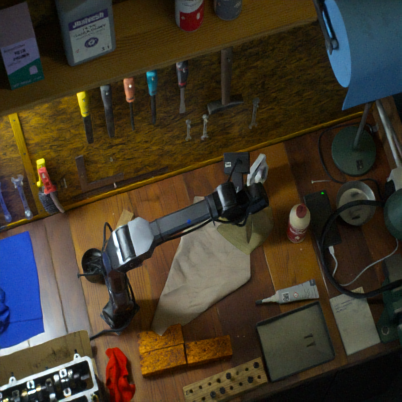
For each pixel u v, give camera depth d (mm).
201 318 2837
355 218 2928
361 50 2273
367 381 3292
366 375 3202
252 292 2864
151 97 2520
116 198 2954
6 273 2870
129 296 2710
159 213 2940
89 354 2779
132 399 2757
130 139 2706
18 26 1967
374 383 3363
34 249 2898
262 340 2814
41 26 2142
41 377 2657
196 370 2787
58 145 2604
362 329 2820
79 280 2869
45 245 2902
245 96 2712
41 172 2615
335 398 3357
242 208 2480
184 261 2885
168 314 2829
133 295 2722
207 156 2949
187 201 2954
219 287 2850
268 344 2811
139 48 2126
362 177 2986
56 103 2427
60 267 2881
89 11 1963
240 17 2154
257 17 2154
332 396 3310
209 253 2898
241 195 2479
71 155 2673
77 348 2762
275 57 2585
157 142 2772
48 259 2888
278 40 2518
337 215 2897
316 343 2813
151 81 2432
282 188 2971
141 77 2455
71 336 2742
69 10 1945
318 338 2818
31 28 1966
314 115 2950
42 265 2882
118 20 2148
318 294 2847
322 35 2567
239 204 2445
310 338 2818
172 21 2148
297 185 2975
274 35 2491
